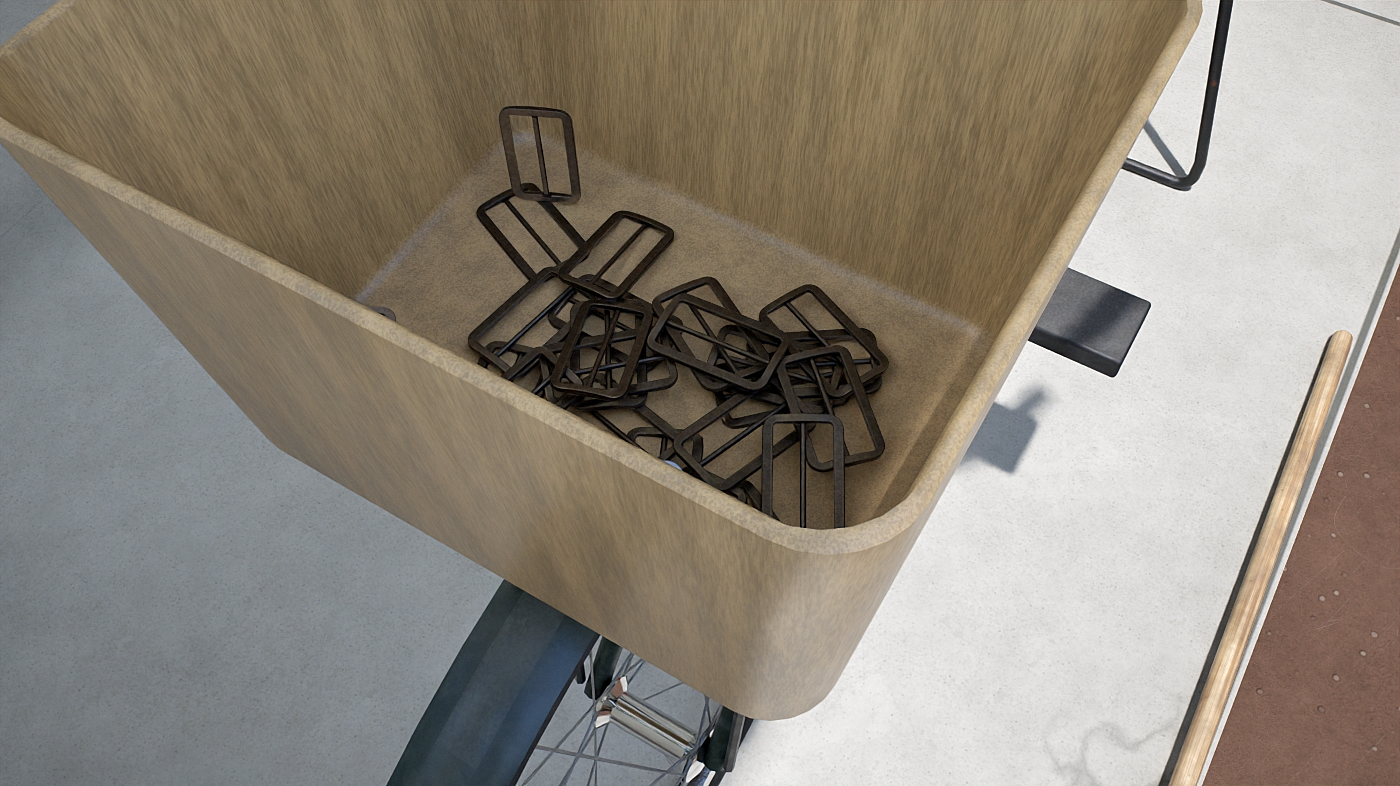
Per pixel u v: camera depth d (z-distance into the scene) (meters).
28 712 1.287
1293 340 1.519
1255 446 1.439
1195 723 1.231
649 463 0.316
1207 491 1.408
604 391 0.544
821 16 0.511
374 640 1.325
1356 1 1.852
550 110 0.581
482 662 0.592
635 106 0.606
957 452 0.319
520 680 0.586
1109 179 0.368
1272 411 1.464
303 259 0.559
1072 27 0.455
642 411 0.558
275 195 0.530
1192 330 1.529
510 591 0.607
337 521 1.403
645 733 0.917
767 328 0.568
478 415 0.352
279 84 0.509
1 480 1.438
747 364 0.569
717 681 0.462
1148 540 1.375
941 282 0.578
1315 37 1.811
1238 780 1.232
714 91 0.571
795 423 0.539
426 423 0.388
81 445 1.463
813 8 0.510
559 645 0.592
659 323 0.572
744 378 0.554
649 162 0.629
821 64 0.528
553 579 0.471
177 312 0.448
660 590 0.400
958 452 0.324
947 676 1.294
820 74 0.532
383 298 0.601
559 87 0.626
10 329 1.557
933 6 0.480
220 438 1.465
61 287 1.592
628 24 0.571
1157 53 0.427
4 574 1.373
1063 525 1.387
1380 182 1.656
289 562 1.376
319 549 1.384
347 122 0.551
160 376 1.515
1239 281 1.570
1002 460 1.433
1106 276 1.577
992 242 0.545
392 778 0.595
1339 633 1.313
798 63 0.534
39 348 1.540
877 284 0.598
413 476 0.458
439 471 0.430
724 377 0.555
